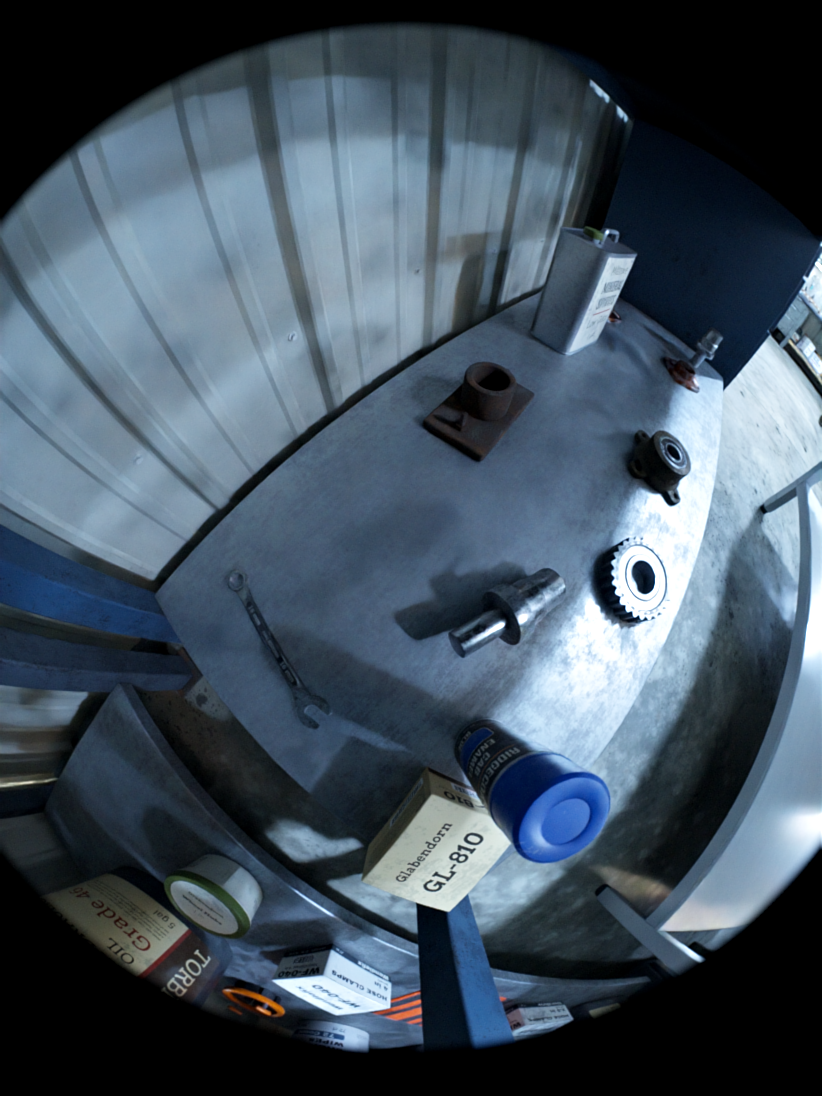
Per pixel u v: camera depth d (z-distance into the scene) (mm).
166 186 95
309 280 289
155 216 114
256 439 440
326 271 311
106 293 136
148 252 139
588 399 473
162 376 251
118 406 215
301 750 292
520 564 370
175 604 347
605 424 454
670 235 380
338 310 378
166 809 240
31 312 78
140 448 283
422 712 311
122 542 329
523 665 328
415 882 180
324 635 340
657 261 479
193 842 226
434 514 392
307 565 368
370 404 456
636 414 468
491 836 199
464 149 228
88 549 277
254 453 453
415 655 334
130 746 269
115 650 325
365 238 303
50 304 87
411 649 336
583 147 280
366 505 396
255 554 373
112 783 238
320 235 259
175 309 209
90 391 186
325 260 295
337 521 388
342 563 370
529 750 174
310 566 368
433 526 386
